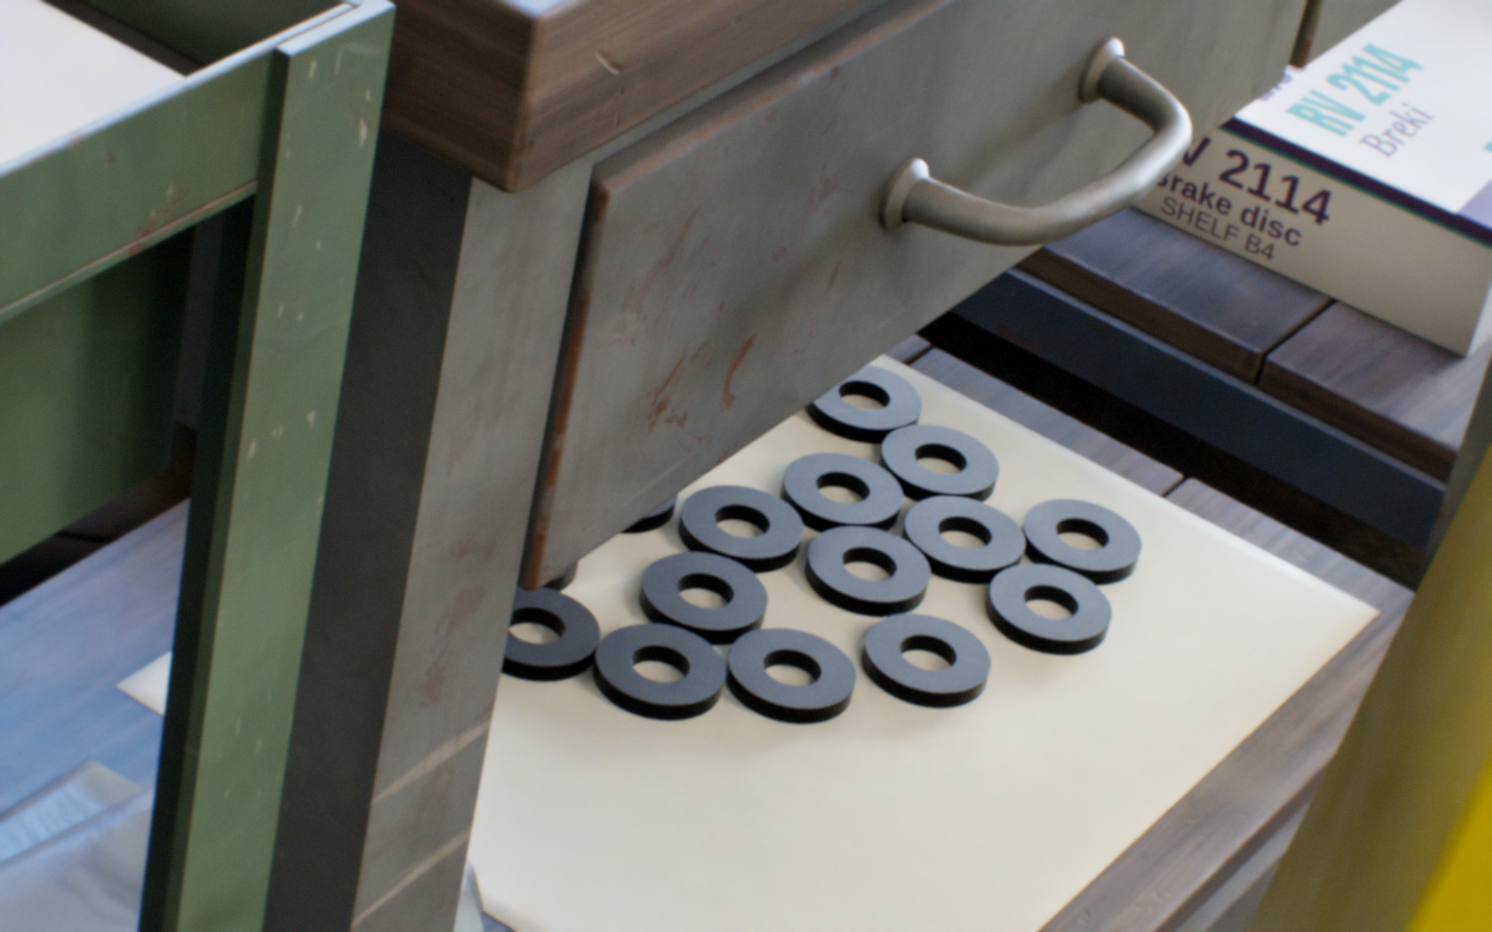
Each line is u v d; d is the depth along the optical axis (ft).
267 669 2.828
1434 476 6.972
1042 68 3.762
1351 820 3.715
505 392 3.151
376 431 3.110
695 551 6.241
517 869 5.552
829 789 5.825
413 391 3.071
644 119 2.928
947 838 5.781
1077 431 6.748
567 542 3.356
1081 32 3.803
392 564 3.158
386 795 3.299
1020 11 3.656
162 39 2.667
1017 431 6.711
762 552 6.229
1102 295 7.215
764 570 6.237
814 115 3.384
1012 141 3.781
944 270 3.784
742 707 5.948
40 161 2.341
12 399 2.610
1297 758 6.098
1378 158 7.184
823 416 6.598
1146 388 7.208
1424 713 3.540
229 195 2.531
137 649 5.804
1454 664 3.481
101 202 2.413
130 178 2.428
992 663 6.154
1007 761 5.958
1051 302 7.253
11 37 2.611
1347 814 3.746
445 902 3.494
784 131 3.349
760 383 3.542
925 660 6.129
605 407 3.300
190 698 2.928
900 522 6.425
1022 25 3.675
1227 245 7.342
